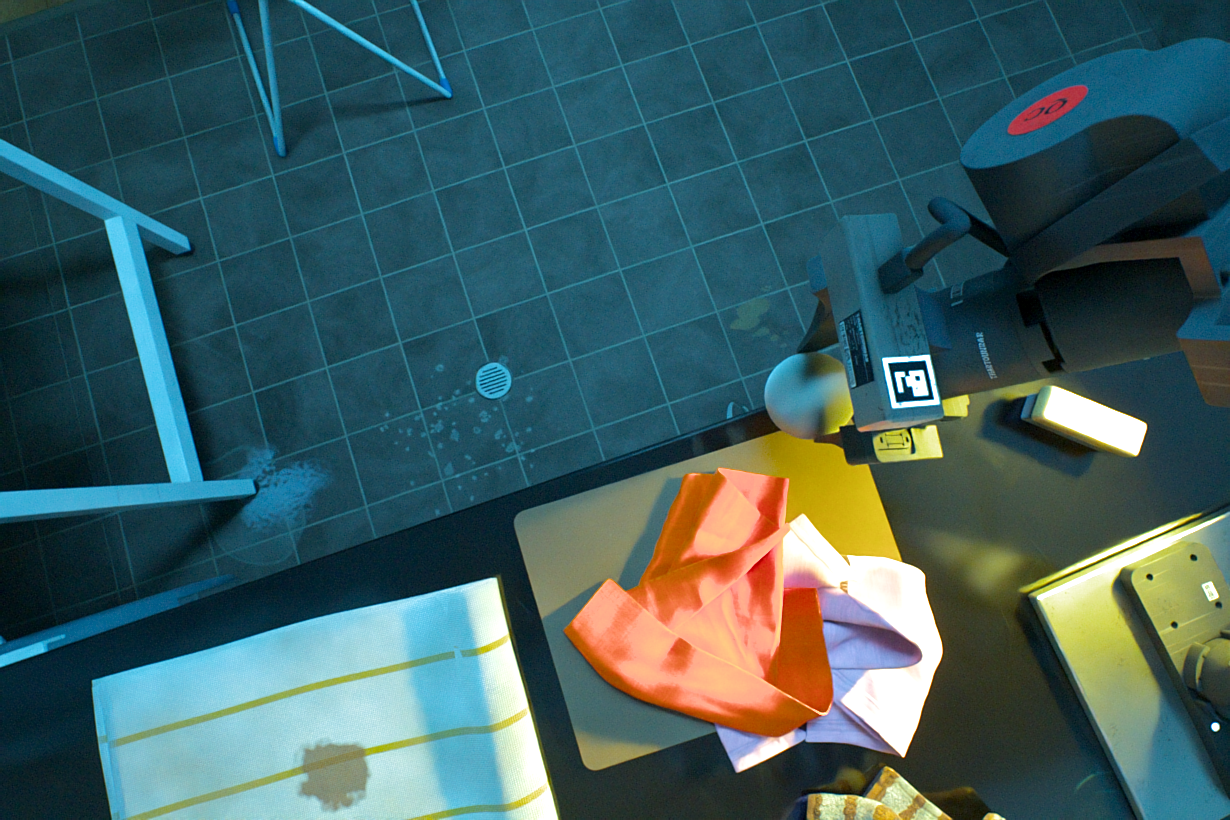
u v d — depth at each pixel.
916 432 0.306
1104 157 0.174
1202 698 0.407
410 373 1.371
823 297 0.294
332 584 0.438
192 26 1.482
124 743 0.416
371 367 1.371
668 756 0.424
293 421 1.355
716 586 0.413
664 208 1.422
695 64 1.472
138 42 1.475
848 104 1.459
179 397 1.172
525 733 0.413
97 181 1.428
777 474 0.447
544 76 1.466
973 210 1.425
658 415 1.359
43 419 1.354
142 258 1.206
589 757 0.420
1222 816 0.408
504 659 0.417
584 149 1.442
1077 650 0.422
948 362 0.255
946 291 0.264
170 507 1.329
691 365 1.374
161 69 1.466
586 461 1.345
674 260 1.406
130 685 0.421
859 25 1.487
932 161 1.440
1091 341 0.217
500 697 0.410
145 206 1.420
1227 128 0.153
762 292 1.396
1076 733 0.426
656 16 1.488
